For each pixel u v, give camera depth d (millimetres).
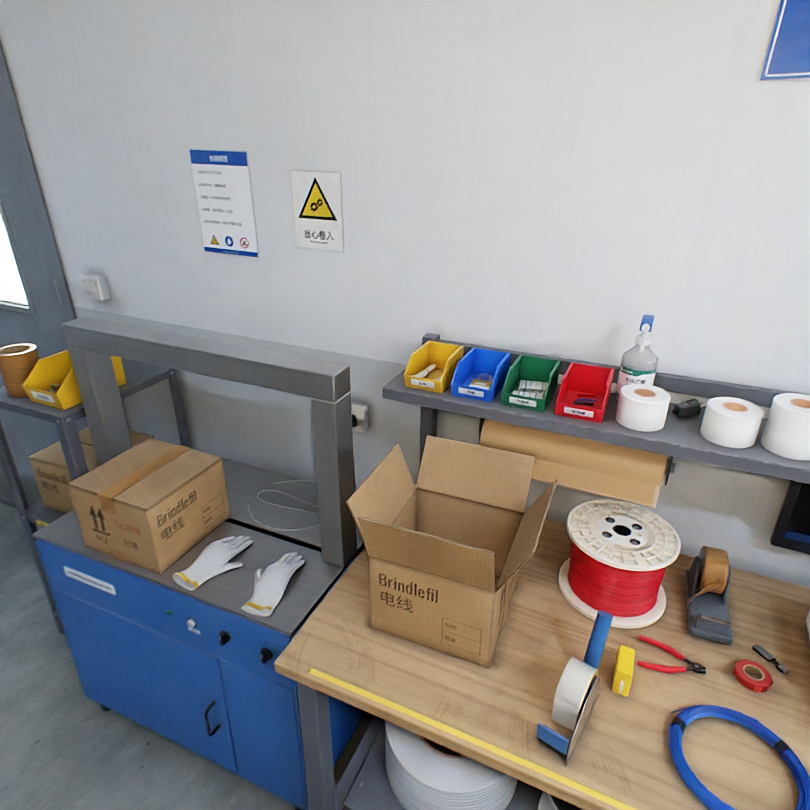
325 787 1419
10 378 1826
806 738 1098
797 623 1345
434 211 1488
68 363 1924
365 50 1405
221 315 1936
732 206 1220
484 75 1317
